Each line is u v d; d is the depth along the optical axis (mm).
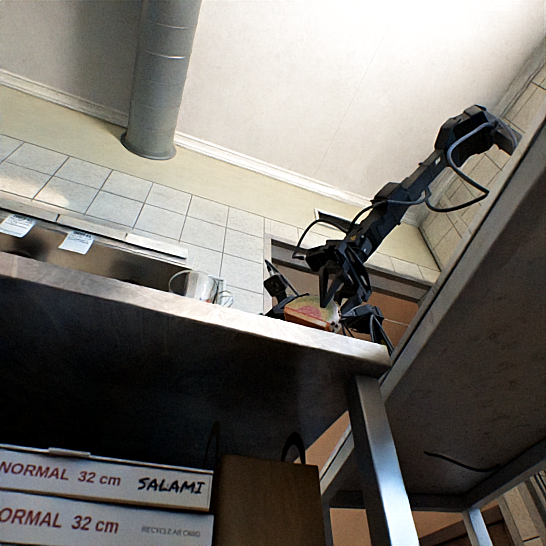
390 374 650
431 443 857
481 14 1913
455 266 496
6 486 389
